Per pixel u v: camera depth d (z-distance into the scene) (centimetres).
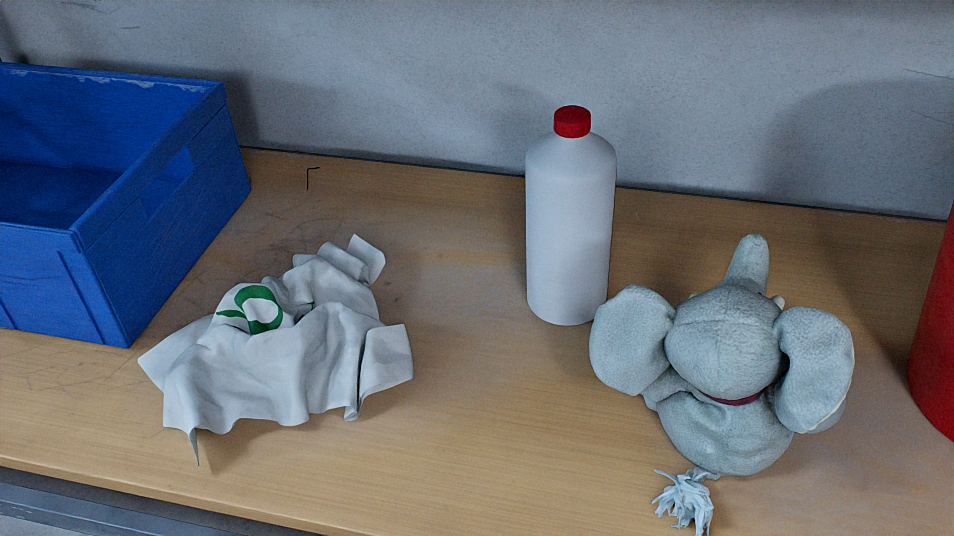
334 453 78.0
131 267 87.3
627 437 77.9
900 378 81.8
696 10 99.9
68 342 90.9
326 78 119.8
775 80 103.2
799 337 60.6
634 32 103.7
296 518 72.9
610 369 69.2
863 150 106.4
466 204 107.1
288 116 126.1
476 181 110.9
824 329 60.2
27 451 79.8
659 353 68.2
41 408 83.9
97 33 124.8
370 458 77.4
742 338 62.4
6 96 109.5
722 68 103.9
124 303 86.9
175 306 94.6
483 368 85.3
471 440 78.4
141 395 84.6
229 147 103.3
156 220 90.5
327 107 123.2
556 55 108.4
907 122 102.6
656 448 76.8
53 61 130.6
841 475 73.7
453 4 107.3
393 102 119.6
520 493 73.7
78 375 87.1
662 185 117.5
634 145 114.4
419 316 91.6
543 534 70.6
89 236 80.3
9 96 109.4
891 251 96.4
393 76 116.7
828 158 108.4
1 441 80.8
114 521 75.7
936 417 76.3
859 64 99.3
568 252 82.2
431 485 74.8
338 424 80.6
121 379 86.4
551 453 76.9
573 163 76.7
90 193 110.7
